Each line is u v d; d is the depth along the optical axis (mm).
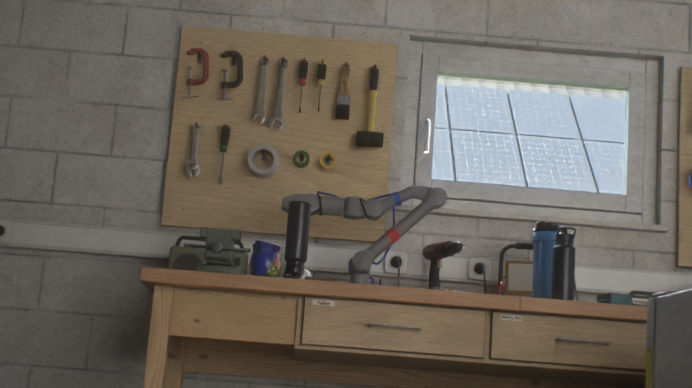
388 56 4698
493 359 3997
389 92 4668
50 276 4510
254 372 4383
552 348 3869
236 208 4553
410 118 4750
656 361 3282
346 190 4583
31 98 4645
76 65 4679
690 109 4702
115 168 4603
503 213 4585
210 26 4732
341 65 4683
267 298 3899
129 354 4463
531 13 4795
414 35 4760
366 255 4146
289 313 3892
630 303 3915
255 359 4393
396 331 3860
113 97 4659
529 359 3859
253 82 4655
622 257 4609
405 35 4756
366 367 4403
